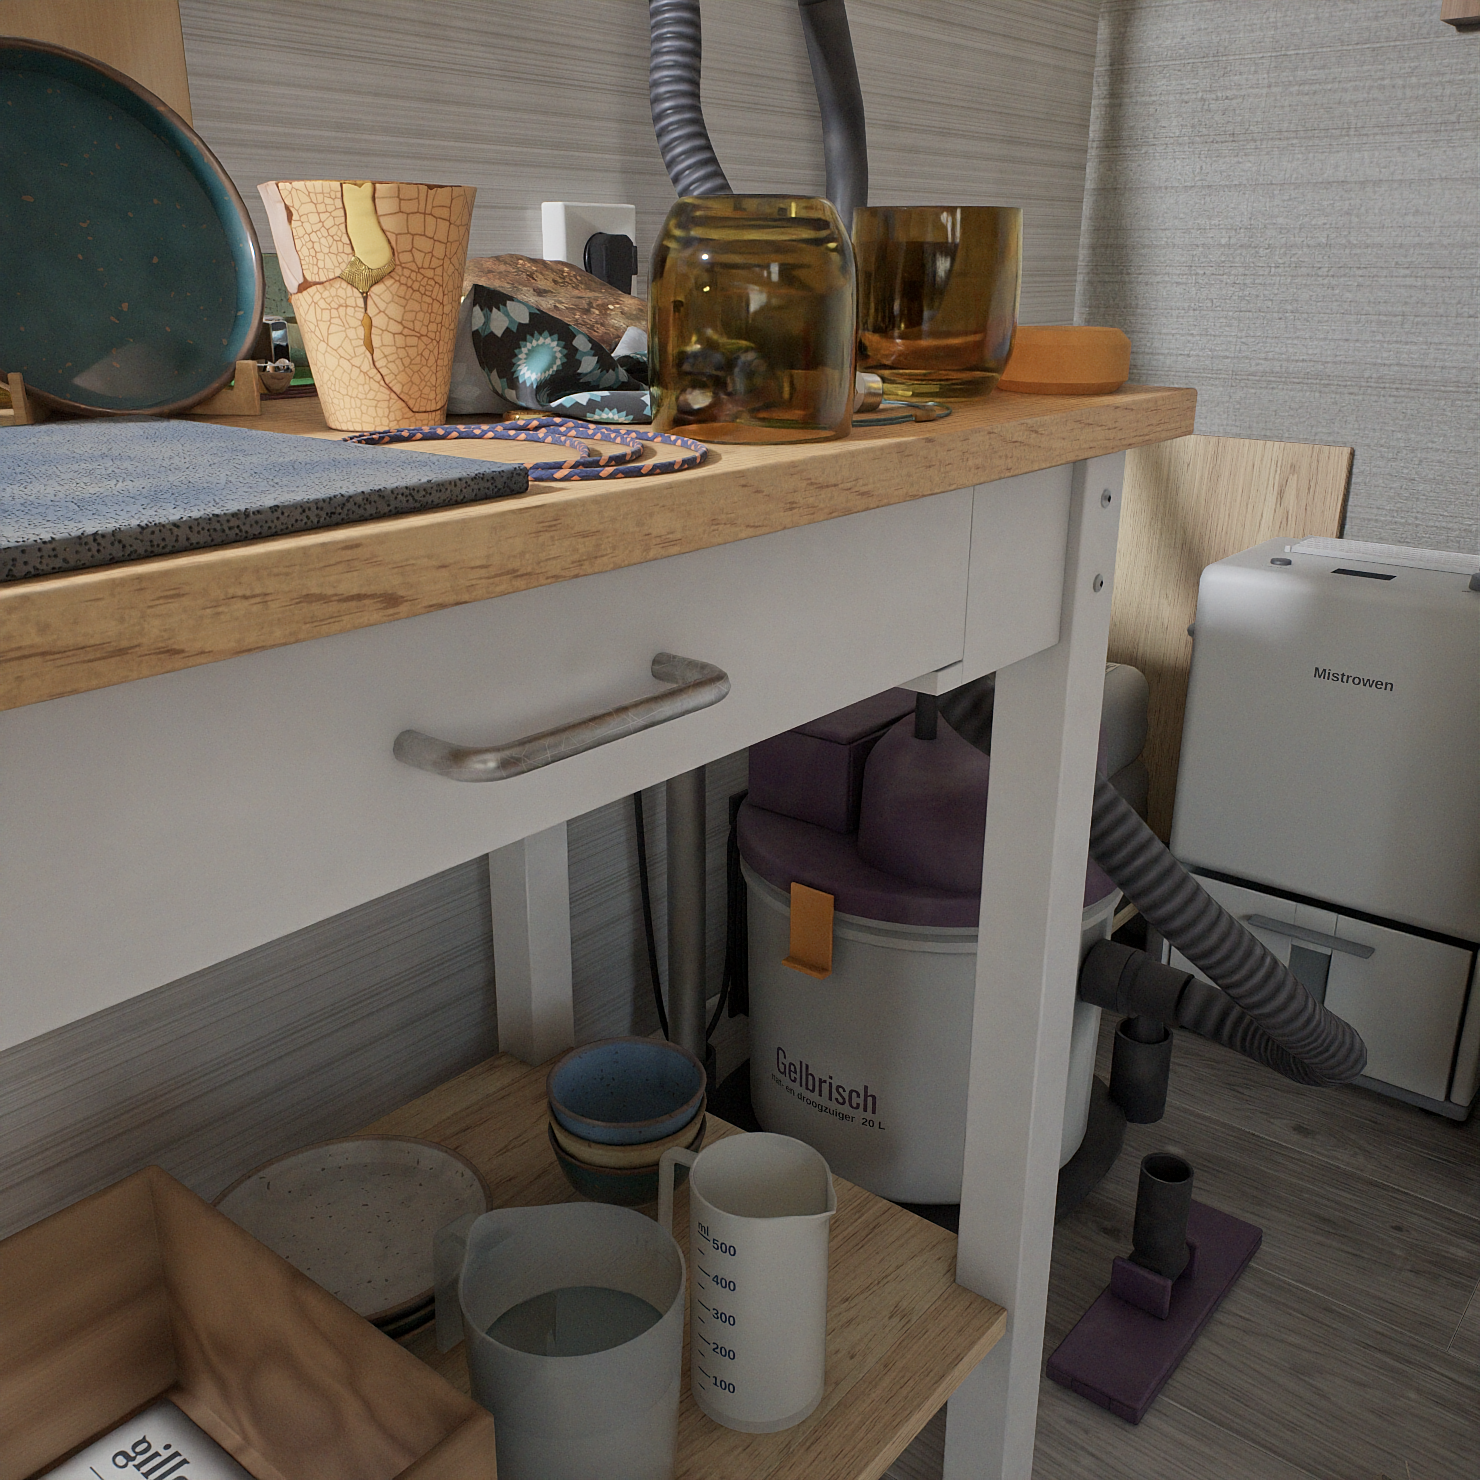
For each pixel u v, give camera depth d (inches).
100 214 22.14
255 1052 40.38
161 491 13.86
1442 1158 53.56
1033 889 31.08
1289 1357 43.86
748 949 48.42
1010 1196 33.67
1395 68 58.42
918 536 23.80
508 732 17.28
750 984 48.54
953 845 41.54
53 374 21.17
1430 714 51.75
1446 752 51.73
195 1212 28.97
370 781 15.77
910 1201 45.42
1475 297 58.61
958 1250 35.17
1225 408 66.16
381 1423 25.96
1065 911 31.61
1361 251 60.88
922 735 42.87
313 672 14.88
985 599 26.28
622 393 22.13
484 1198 35.91
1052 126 64.26
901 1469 39.70
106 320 21.91
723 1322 30.20
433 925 44.73
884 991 43.01
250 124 34.48
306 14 35.03
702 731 20.30
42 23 28.07
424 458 16.21
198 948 14.50
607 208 42.83
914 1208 45.84
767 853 44.44
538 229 42.15
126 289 22.23
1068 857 31.11
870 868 43.37
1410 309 60.23
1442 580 53.18
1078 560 28.44
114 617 11.78
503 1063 44.85
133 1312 30.49
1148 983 43.01
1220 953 33.42
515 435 20.17
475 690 16.71
